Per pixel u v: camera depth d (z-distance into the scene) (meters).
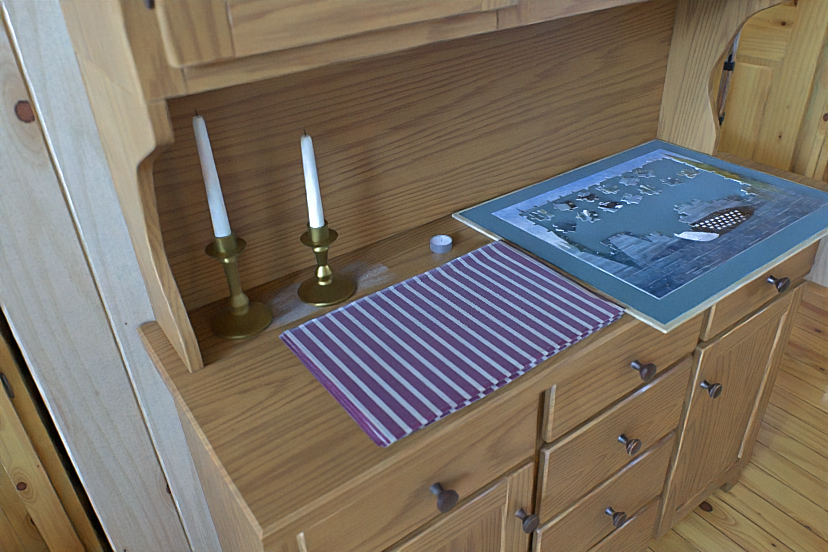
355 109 1.023
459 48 1.093
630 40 1.342
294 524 0.669
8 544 1.218
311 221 0.956
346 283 1.026
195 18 0.534
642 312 0.930
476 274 1.035
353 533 0.775
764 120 2.343
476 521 0.938
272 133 0.957
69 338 0.921
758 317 1.266
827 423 1.899
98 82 0.703
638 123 1.475
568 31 1.227
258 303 0.993
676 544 1.582
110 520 1.089
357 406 0.787
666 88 1.470
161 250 0.815
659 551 1.568
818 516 1.629
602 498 1.174
